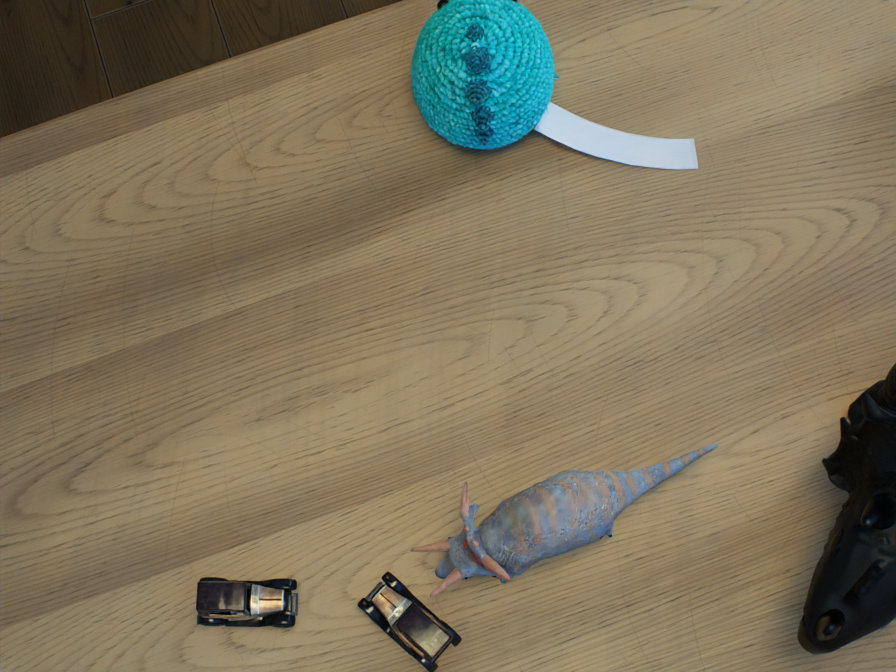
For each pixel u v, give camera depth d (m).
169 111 0.901
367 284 0.860
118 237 0.874
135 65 1.868
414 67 0.845
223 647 0.792
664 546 0.805
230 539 0.812
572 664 0.785
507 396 0.836
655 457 0.822
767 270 0.858
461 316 0.852
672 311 0.851
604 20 0.915
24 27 1.892
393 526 0.813
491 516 0.768
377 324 0.852
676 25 0.913
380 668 0.787
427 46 0.827
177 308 0.858
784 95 0.896
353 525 0.813
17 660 0.791
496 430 0.829
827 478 0.816
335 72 0.907
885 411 0.695
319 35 0.916
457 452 0.826
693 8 0.917
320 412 0.835
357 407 0.836
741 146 0.885
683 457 0.783
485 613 0.796
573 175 0.880
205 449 0.829
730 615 0.792
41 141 0.896
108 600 0.802
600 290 0.856
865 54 0.904
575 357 0.843
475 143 0.856
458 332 0.849
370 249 0.867
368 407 0.836
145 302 0.860
